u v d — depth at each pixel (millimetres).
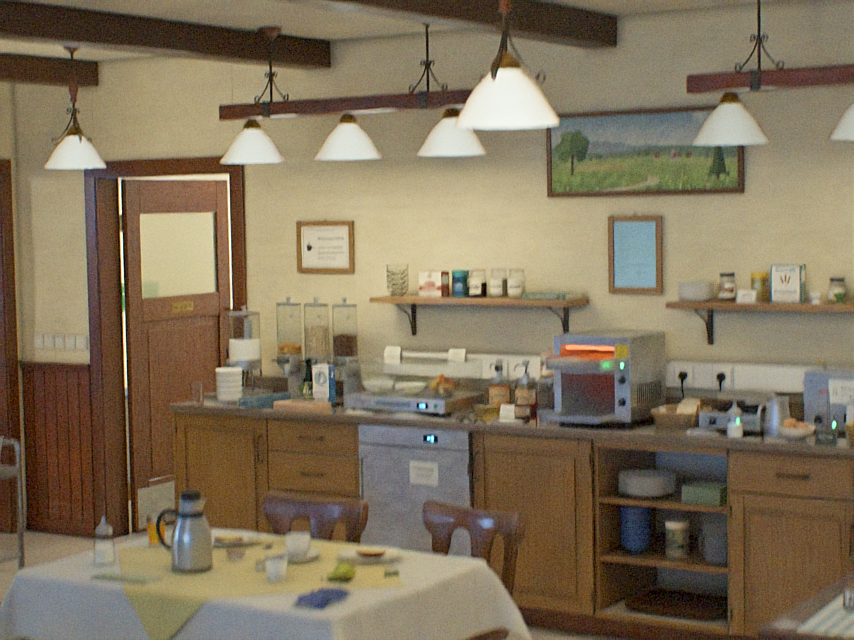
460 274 7814
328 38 8187
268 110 7636
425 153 7078
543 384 7764
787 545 6505
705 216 7265
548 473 7069
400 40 8070
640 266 7440
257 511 7964
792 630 4212
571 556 7035
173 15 7113
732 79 6401
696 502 6779
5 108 9486
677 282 7201
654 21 7335
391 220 8169
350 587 4775
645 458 7356
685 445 6688
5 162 9465
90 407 9348
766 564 6558
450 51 7919
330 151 7349
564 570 7058
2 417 9550
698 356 7327
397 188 8137
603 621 7052
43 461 9579
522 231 7770
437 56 7961
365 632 4544
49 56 8844
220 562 5150
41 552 9030
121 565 5128
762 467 6535
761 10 7063
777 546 6527
